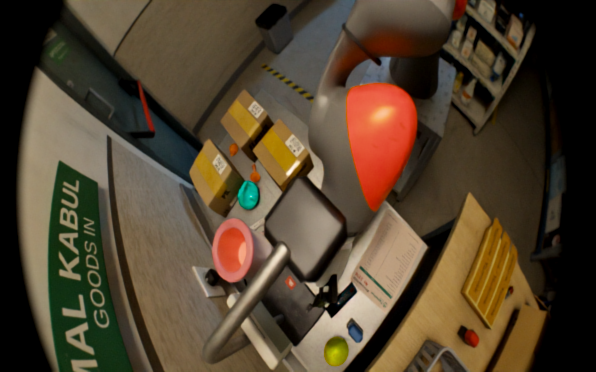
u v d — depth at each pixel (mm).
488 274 346
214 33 1561
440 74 645
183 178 848
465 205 446
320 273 212
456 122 1267
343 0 1977
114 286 217
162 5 1036
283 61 1933
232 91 2040
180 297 361
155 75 1336
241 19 1675
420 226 1209
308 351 534
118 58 955
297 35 1991
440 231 645
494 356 281
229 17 1570
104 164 352
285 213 228
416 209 1245
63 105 234
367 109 221
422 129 655
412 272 503
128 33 935
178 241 500
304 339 547
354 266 561
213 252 469
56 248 121
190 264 480
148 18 1007
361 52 225
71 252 150
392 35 174
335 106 254
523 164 920
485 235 387
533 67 902
